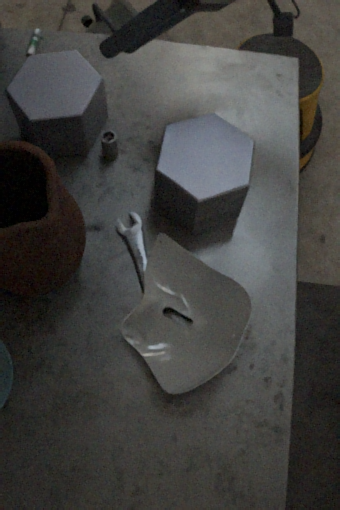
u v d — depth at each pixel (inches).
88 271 23.61
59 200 17.78
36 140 24.38
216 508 19.75
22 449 20.48
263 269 23.83
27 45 29.01
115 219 24.67
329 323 57.51
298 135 26.87
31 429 20.82
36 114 23.01
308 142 60.87
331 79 71.94
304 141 60.89
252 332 22.66
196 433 20.92
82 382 21.65
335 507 49.71
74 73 24.00
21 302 22.96
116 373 21.83
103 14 52.58
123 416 21.14
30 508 19.57
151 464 20.40
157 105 27.38
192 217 23.11
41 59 24.33
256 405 21.41
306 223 62.63
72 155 26.03
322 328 57.27
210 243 24.29
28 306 22.89
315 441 52.40
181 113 27.20
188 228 24.44
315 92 53.55
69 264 20.52
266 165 26.05
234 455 20.59
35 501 19.69
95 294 23.19
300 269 60.25
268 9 77.36
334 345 56.52
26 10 76.23
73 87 23.65
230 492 20.01
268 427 21.06
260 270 23.81
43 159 17.84
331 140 67.63
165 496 19.91
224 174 21.95
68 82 23.77
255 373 21.95
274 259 24.04
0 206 22.14
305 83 53.67
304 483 50.69
